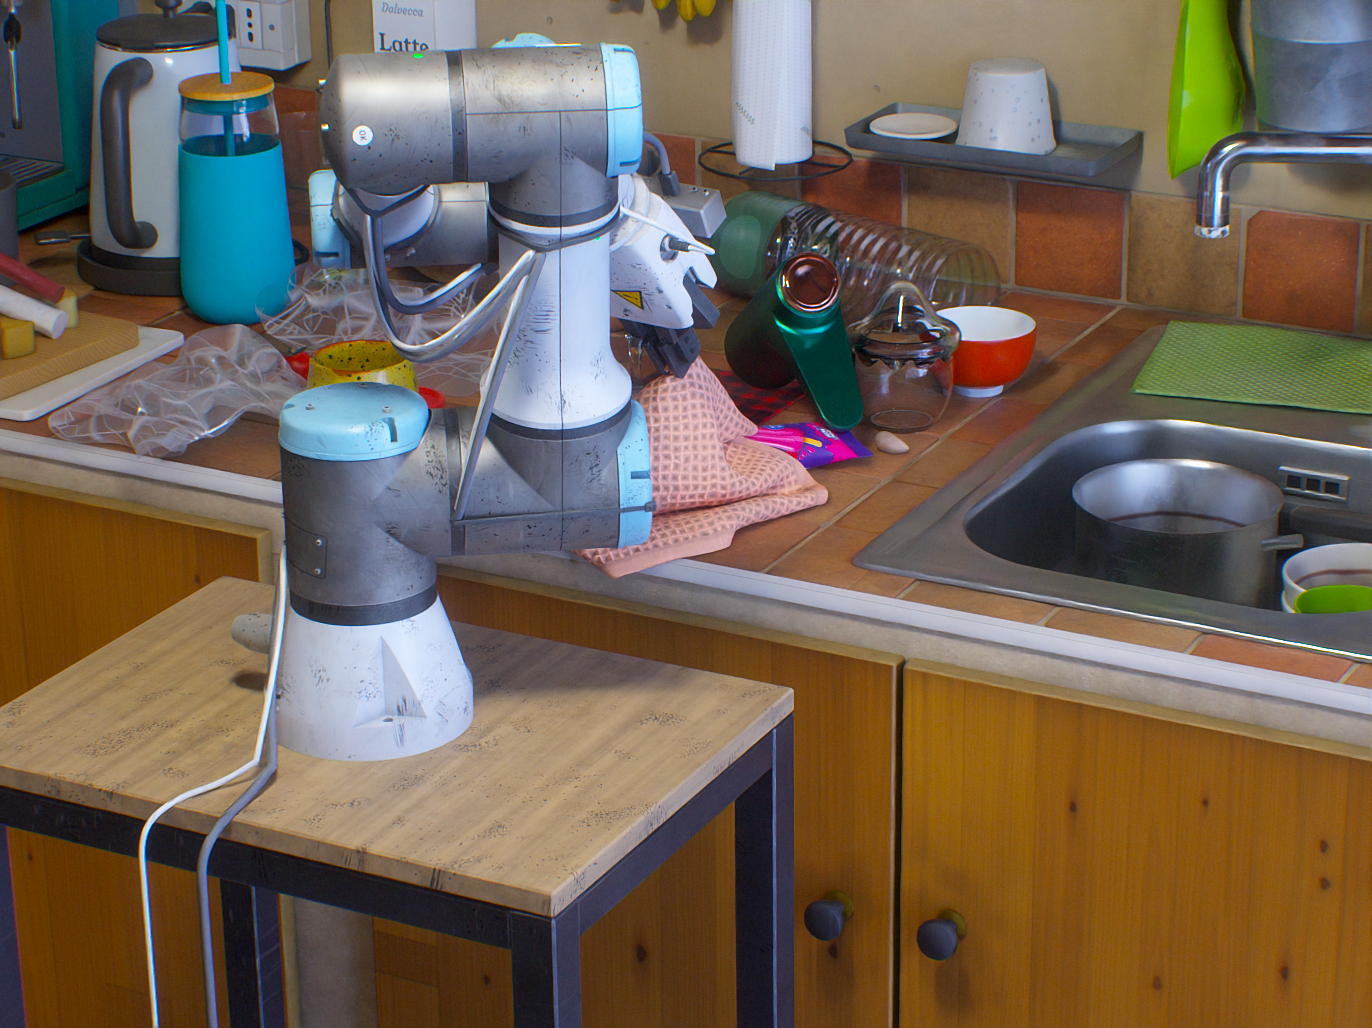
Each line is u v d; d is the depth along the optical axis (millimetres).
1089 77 2788
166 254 2878
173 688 2096
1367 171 2699
